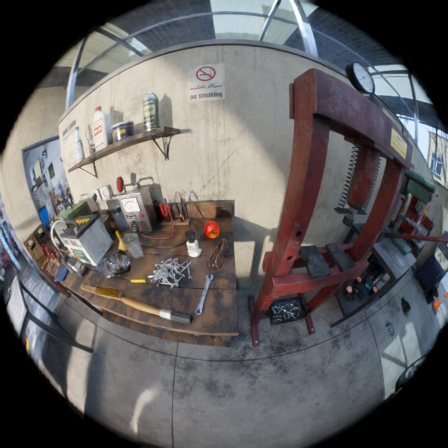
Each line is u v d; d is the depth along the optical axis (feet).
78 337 1.449
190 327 0.904
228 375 1.878
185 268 1.436
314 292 3.646
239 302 3.660
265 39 1.757
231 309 1.058
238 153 1.793
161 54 0.665
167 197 2.174
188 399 1.196
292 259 1.341
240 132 1.609
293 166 0.994
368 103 0.329
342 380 0.945
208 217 2.281
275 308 3.008
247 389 1.518
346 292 2.500
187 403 1.084
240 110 1.413
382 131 0.423
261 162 1.867
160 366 1.869
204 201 2.242
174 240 1.833
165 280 1.202
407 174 1.022
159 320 0.919
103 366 1.160
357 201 0.981
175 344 2.496
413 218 1.271
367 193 0.876
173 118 1.432
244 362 2.170
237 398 1.307
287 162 1.847
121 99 1.044
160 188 2.070
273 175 1.982
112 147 1.113
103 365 1.189
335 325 2.362
